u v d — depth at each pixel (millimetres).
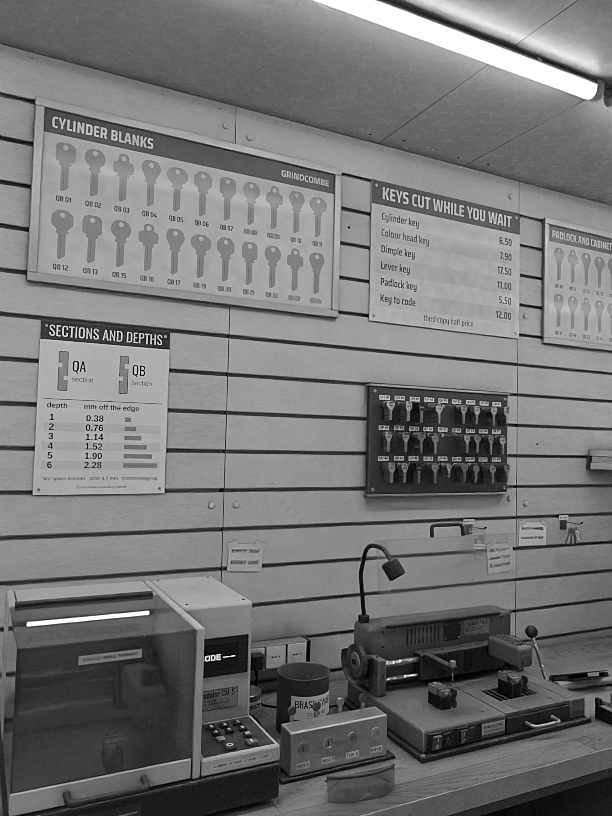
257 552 1731
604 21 1364
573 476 2268
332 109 1754
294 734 1280
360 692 1598
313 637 1804
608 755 1447
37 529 1495
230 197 1727
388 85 1629
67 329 1536
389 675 1616
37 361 1518
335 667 1826
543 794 1411
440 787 1266
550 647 2164
